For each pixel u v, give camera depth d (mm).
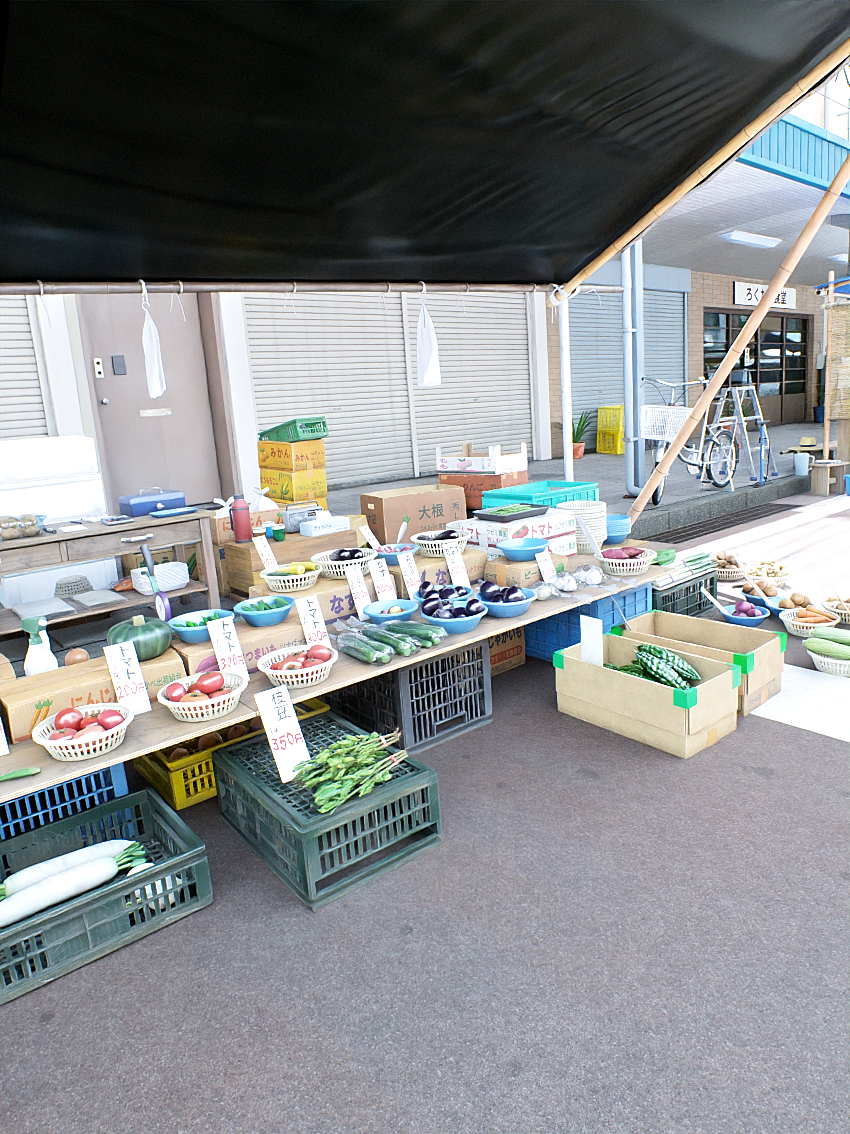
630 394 6050
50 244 2650
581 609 2761
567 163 3341
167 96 2174
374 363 7508
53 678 1753
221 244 2912
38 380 5563
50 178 2346
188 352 6503
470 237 3632
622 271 5861
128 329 6152
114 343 6095
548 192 3535
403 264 3674
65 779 1459
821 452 7371
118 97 2134
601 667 2253
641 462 6233
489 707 2394
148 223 2652
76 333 5633
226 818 1912
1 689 1705
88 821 1727
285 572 2414
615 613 2785
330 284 3665
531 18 2409
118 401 6173
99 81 2072
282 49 2163
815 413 13489
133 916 1534
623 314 5932
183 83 2150
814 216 3368
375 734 1775
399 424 7809
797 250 3457
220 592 3780
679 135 3510
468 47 2420
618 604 2791
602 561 2788
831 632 2617
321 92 2358
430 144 2794
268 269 3277
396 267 3686
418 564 2660
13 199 2390
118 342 6114
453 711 2308
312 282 3610
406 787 1656
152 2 1908
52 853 1681
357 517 4546
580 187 3615
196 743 2358
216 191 2602
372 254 3412
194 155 2420
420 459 8038
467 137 2858
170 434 6490
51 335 5488
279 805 1608
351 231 3149
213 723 1669
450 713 2289
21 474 3609
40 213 2474
